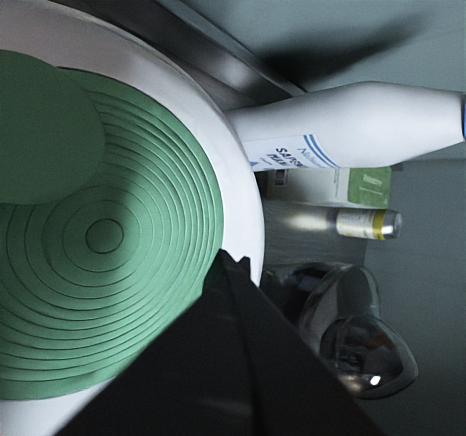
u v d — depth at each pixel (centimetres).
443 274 70.9
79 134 9.3
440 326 70.1
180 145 16.4
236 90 43.1
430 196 74.5
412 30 31.3
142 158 14.8
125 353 15.2
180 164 16.4
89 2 28.3
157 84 15.4
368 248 82.4
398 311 76.0
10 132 8.1
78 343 13.5
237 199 19.8
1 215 11.1
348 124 23.4
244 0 30.1
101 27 15.1
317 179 43.6
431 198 74.4
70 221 12.7
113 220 14.0
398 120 22.1
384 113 22.3
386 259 79.2
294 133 26.7
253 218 20.7
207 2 31.0
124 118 14.1
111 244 14.0
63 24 12.7
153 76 15.2
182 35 31.6
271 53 38.5
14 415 12.2
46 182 8.8
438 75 38.7
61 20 12.9
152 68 15.1
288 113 26.8
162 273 16.1
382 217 59.0
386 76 40.4
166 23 30.0
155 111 15.2
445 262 71.0
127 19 30.1
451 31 30.7
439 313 70.5
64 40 12.5
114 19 30.3
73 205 12.7
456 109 21.0
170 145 15.9
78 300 13.2
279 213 52.5
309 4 29.5
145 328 15.8
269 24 33.1
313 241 61.1
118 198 14.0
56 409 13.3
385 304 78.1
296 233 56.6
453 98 21.3
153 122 15.2
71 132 9.2
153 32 31.7
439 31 30.9
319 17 31.1
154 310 16.0
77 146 9.3
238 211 19.9
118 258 14.3
